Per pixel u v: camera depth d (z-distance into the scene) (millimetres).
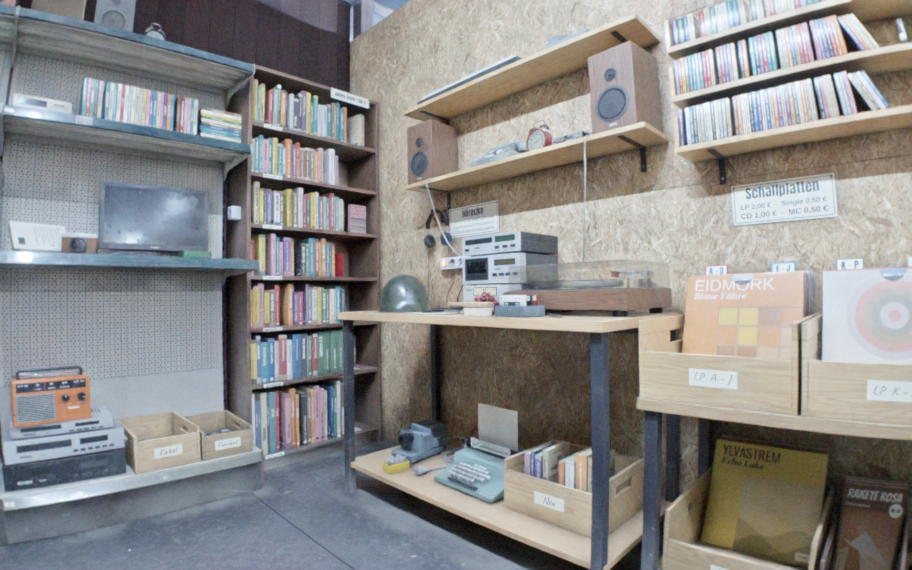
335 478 2225
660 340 1277
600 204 1834
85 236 1694
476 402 2285
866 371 847
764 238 1419
